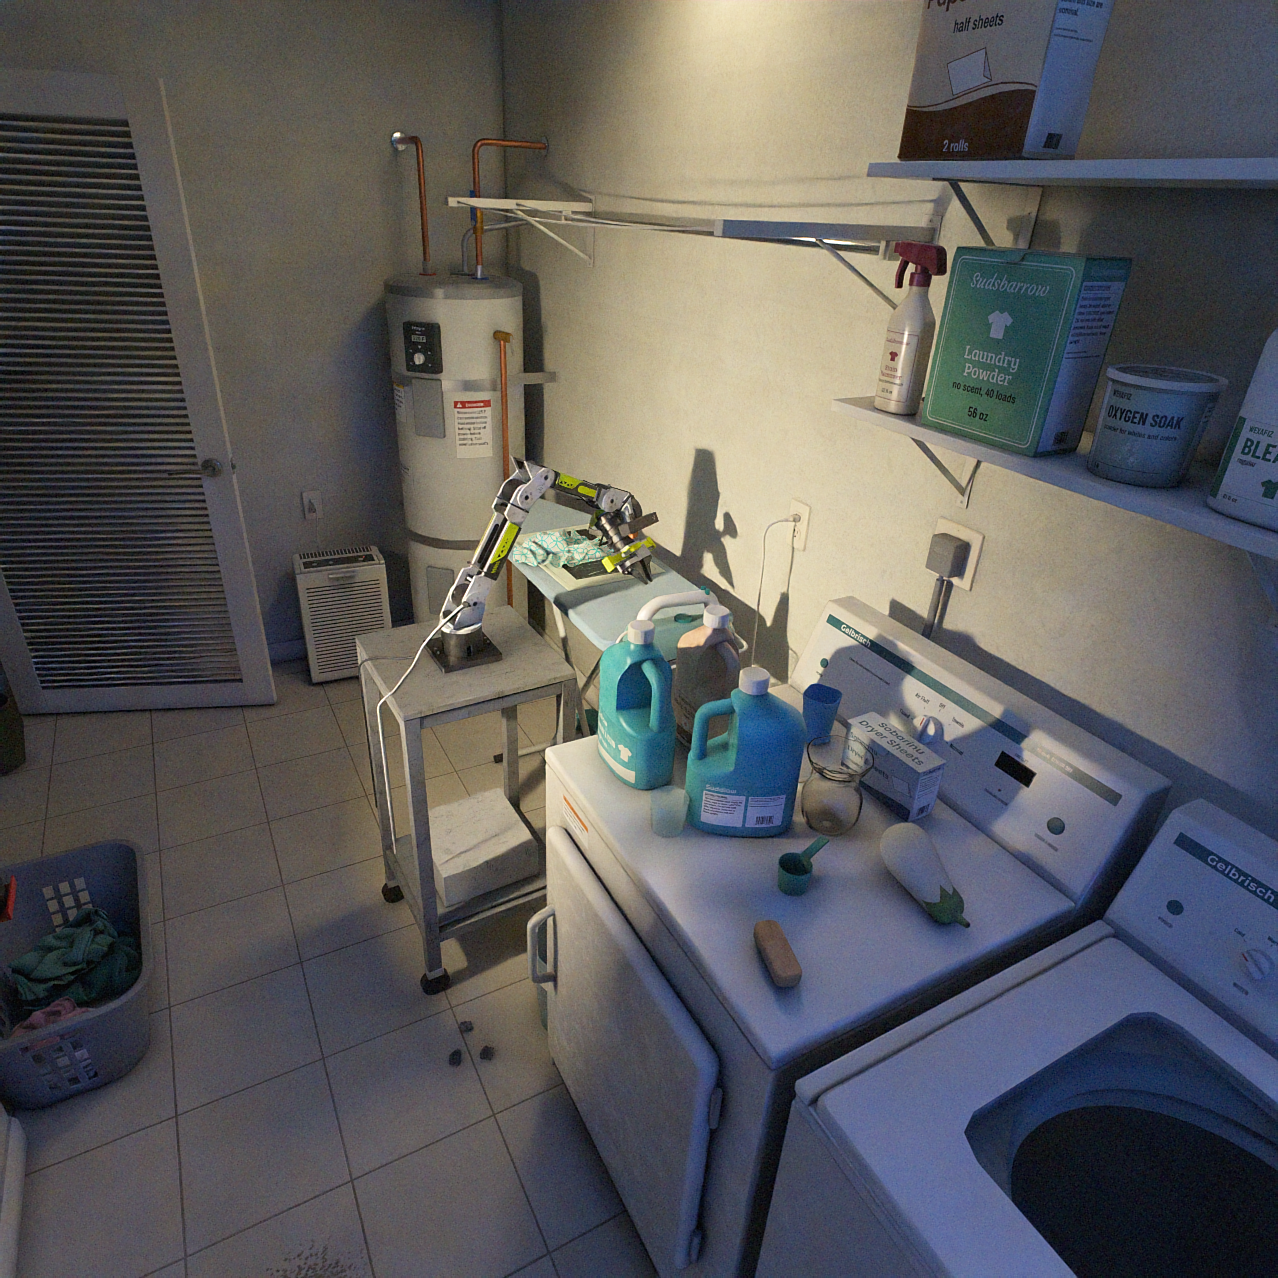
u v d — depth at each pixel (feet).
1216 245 3.654
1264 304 3.538
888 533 5.708
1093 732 4.626
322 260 9.700
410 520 10.349
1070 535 4.524
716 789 4.161
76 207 7.870
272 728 10.122
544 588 7.219
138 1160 5.636
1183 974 3.600
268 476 10.440
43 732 9.851
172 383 8.687
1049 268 3.558
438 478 9.816
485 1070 6.319
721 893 3.949
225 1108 5.976
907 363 4.349
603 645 6.384
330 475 10.795
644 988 3.935
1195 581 3.998
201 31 8.332
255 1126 5.872
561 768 4.759
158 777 9.210
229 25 8.414
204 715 10.303
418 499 10.066
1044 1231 4.091
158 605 9.735
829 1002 3.436
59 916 7.442
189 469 9.063
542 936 6.611
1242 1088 3.192
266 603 11.116
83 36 7.945
